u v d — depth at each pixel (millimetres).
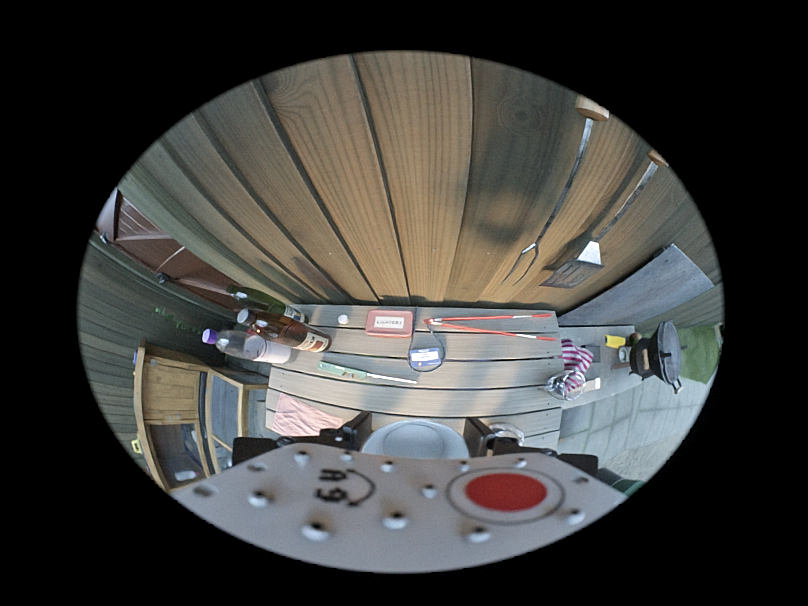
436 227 237
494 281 385
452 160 122
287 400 412
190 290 662
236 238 248
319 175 150
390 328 442
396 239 267
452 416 361
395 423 86
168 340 663
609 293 283
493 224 214
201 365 671
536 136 59
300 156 116
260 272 414
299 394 421
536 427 299
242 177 121
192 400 506
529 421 314
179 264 354
